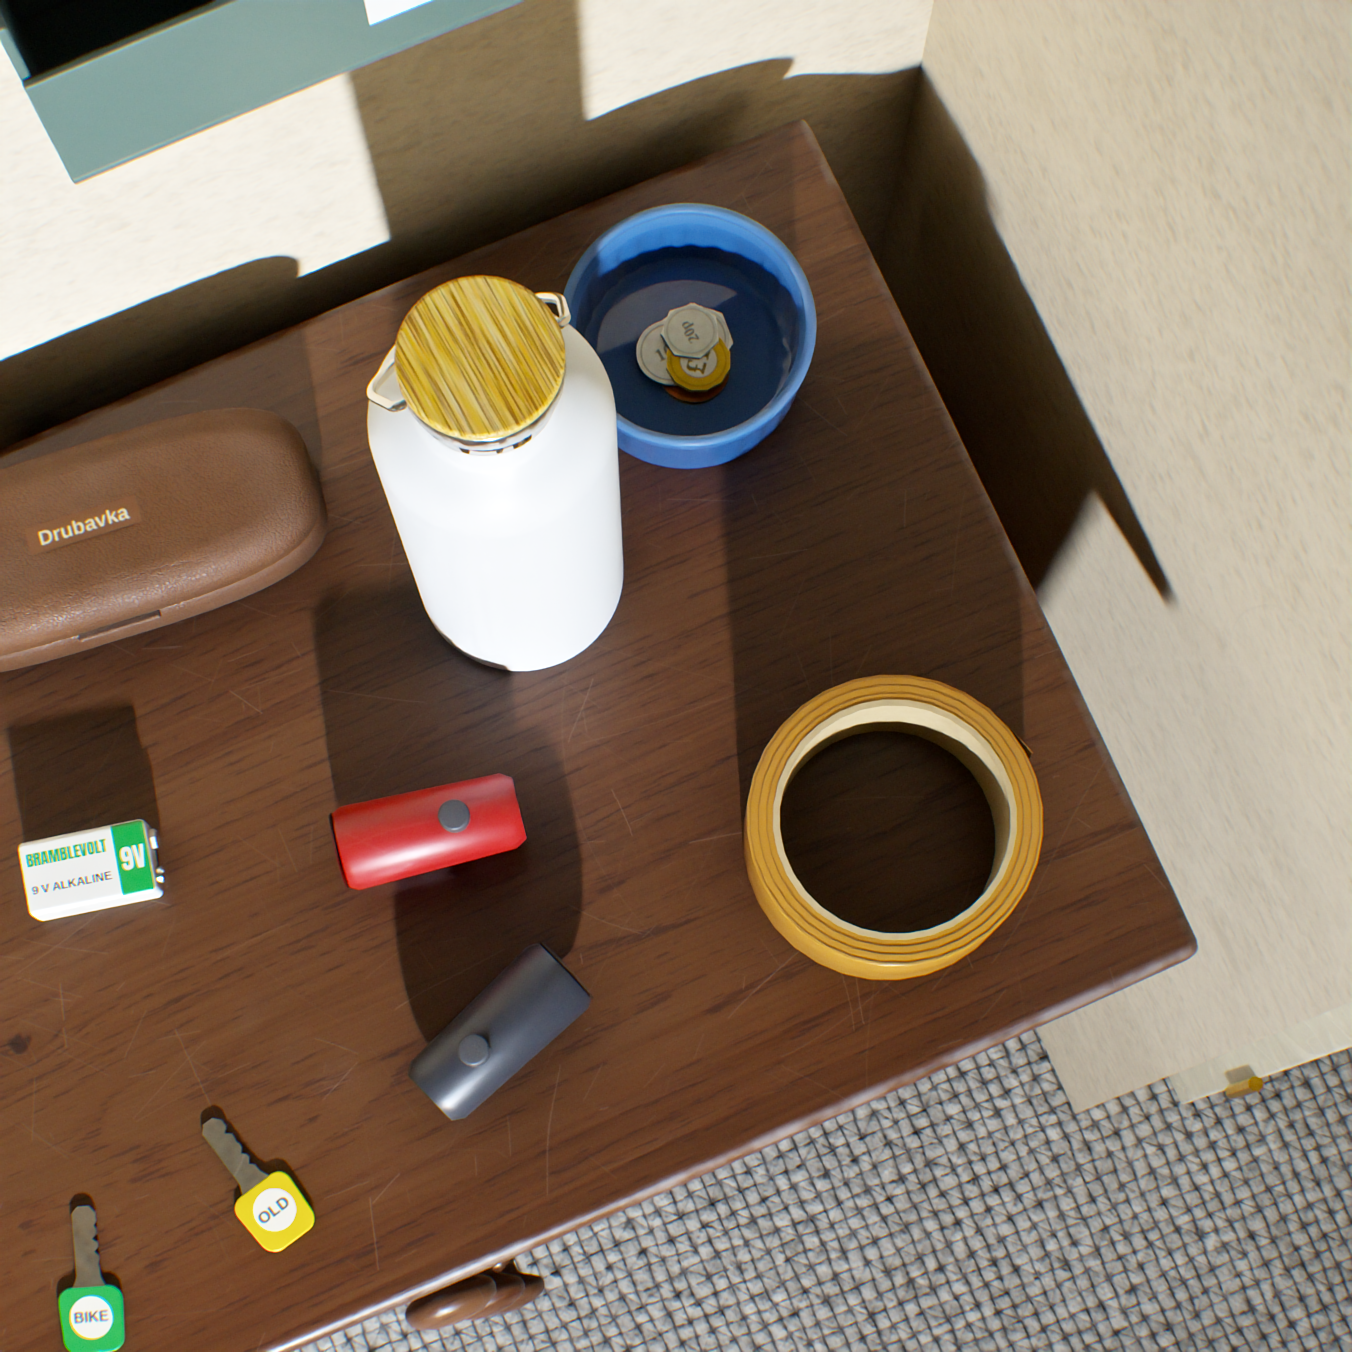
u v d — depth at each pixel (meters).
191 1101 1.045
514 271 1.104
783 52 1.101
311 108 0.971
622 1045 1.050
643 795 1.067
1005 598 1.082
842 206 1.110
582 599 1.001
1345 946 1.111
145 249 1.023
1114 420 1.121
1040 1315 1.876
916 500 1.088
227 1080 1.047
